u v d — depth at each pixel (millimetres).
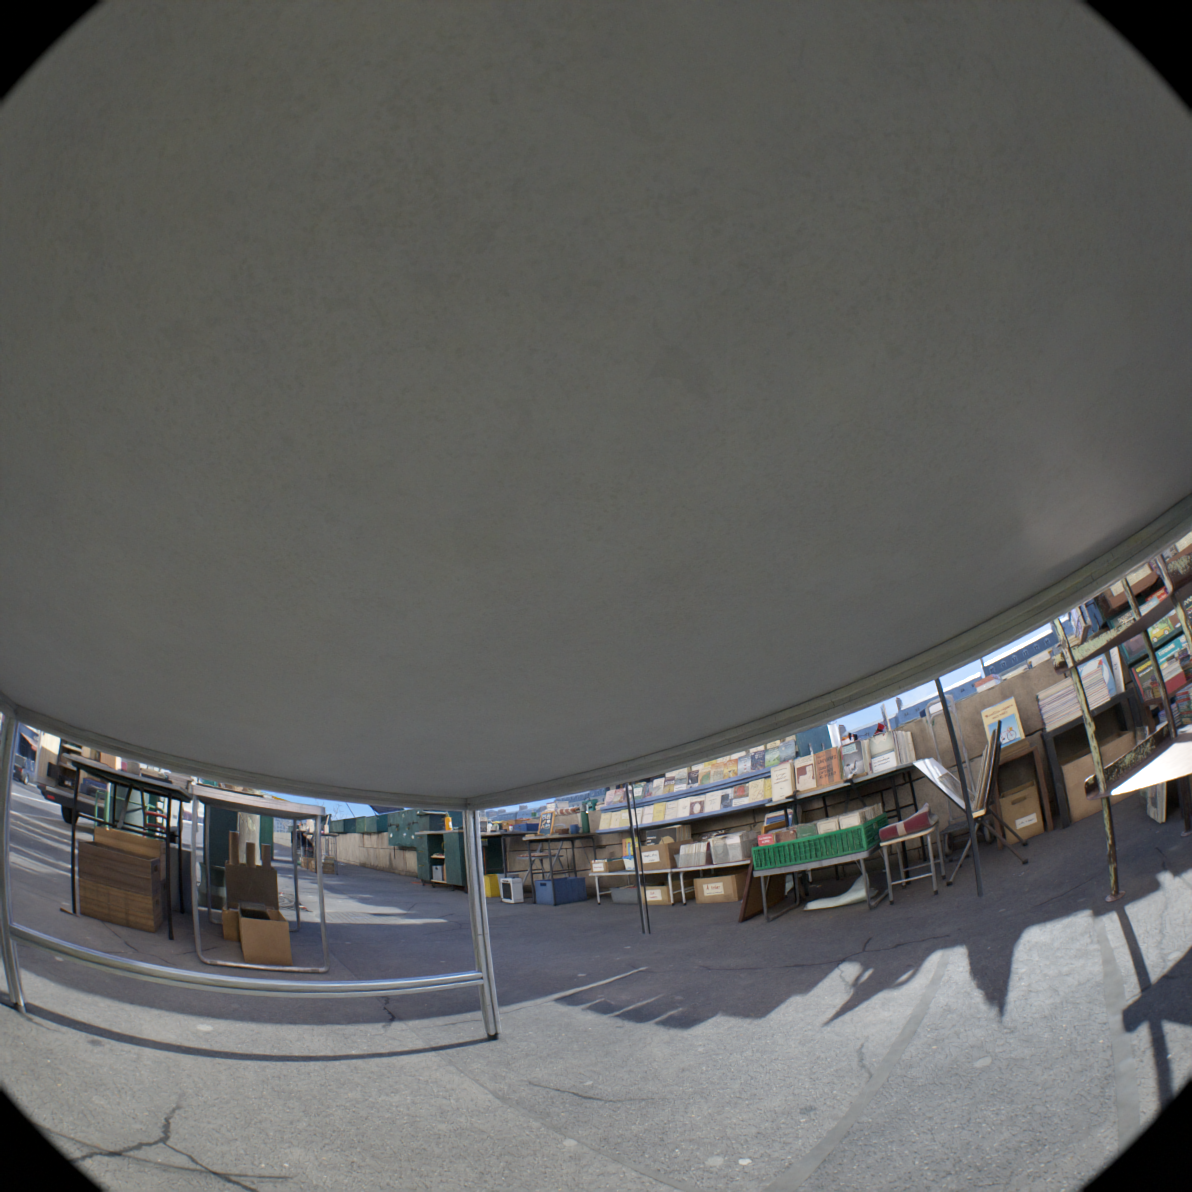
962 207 85
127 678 345
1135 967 222
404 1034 848
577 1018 1033
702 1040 783
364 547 221
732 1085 544
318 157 72
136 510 162
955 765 2204
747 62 60
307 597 254
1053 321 114
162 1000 566
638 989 1258
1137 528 282
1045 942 544
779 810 2950
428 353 137
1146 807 786
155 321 93
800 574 292
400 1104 488
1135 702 1133
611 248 113
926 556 288
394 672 366
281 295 105
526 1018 1042
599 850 4284
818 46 52
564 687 431
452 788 1007
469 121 74
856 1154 236
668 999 1119
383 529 212
